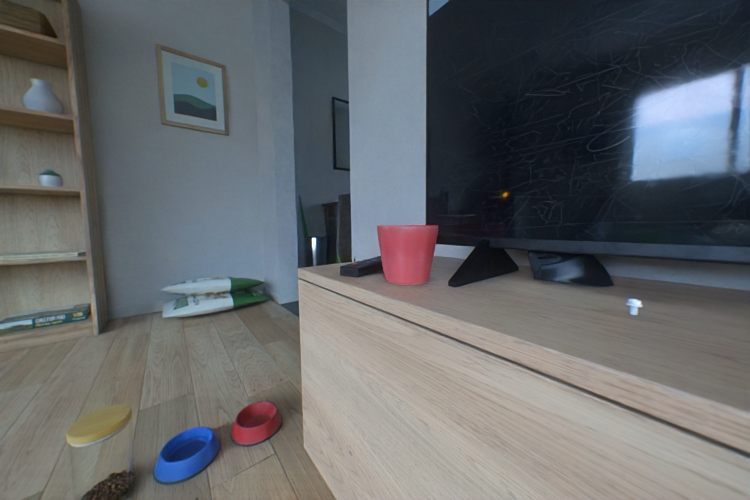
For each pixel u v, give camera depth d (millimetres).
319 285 524
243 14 2101
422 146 829
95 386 999
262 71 2023
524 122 407
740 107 256
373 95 1002
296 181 2442
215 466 661
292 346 1306
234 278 1877
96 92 1628
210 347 1307
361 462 437
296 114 2408
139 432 773
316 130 2537
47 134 1512
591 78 342
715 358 191
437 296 361
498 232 449
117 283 1732
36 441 745
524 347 223
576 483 199
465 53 478
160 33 1798
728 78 260
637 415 170
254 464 666
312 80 2485
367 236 1083
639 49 306
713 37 266
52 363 1170
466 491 277
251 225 2222
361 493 443
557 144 375
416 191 859
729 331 237
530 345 219
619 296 351
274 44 1879
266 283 2262
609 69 328
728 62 259
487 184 459
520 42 405
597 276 407
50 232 1539
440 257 765
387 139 955
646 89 304
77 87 1397
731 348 206
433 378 304
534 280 452
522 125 410
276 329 1520
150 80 1779
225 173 2083
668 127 292
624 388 174
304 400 620
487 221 463
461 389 275
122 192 1724
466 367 268
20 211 1468
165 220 1868
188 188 1940
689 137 281
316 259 2363
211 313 1812
